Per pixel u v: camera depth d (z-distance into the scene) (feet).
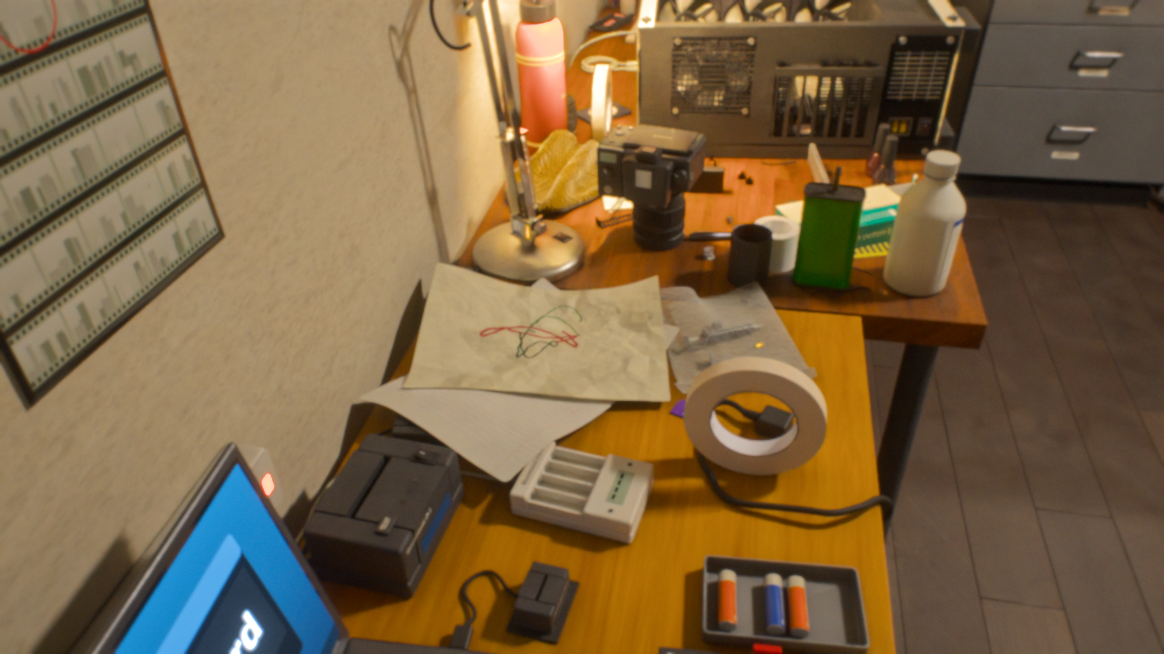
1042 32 7.740
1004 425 6.275
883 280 3.482
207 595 1.690
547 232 3.742
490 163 4.233
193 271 2.017
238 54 2.114
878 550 2.421
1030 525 5.539
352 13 2.677
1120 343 6.981
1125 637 4.888
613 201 4.093
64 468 1.682
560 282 3.554
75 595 1.744
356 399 2.960
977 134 8.392
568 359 3.102
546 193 4.119
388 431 2.857
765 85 4.171
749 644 2.176
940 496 5.758
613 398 2.908
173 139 1.895
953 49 3.973
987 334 7.136
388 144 3.027
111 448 1.804
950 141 4.256
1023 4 7.635
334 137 2.633
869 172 4.173
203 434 2.114
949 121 8.819
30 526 1.614
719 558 2.359
